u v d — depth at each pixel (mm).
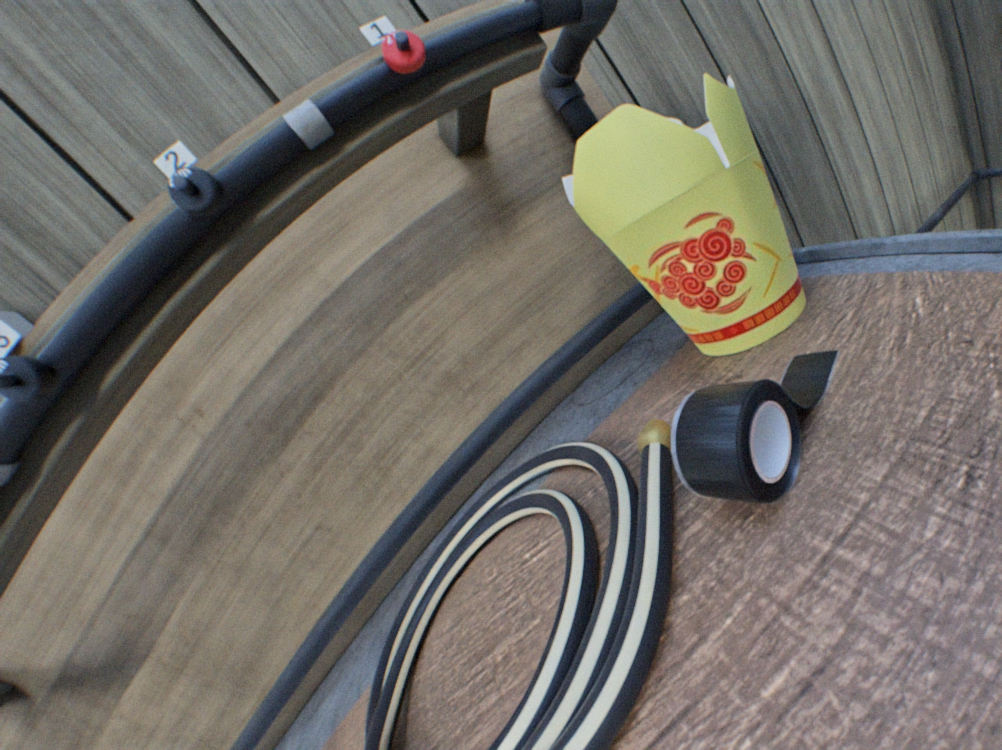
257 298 166
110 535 121
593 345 308
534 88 229
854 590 99
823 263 271
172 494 151
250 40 102
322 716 212
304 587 237
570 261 313
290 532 223
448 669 165
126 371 79
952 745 60
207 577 177
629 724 102
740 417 111
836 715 78
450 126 183
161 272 76
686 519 153
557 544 190
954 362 133
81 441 71
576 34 163
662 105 316
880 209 585
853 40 418
